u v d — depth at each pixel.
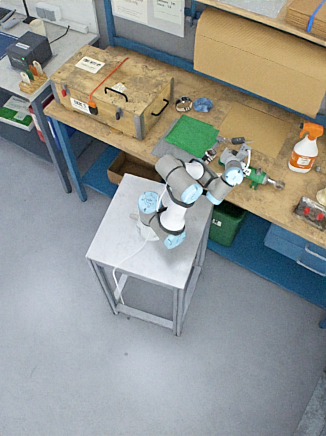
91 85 1.772
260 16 1.316
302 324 2.295
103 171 2.625
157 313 2.352
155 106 1.776
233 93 1.982
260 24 1.495
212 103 1.922
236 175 1.420
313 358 2.196
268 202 1.673
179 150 1.810
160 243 1.669
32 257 2.538
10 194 2.773
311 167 1.756
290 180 1.724
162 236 1.489
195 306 2.368
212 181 1.489
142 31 2.035
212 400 2.107
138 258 1.639
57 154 2.411
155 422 2.057
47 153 2.659
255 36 1.472
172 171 1.327
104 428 2.044
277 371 2.171
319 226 1.611
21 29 2.239
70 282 2.454
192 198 1.323
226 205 2.477
